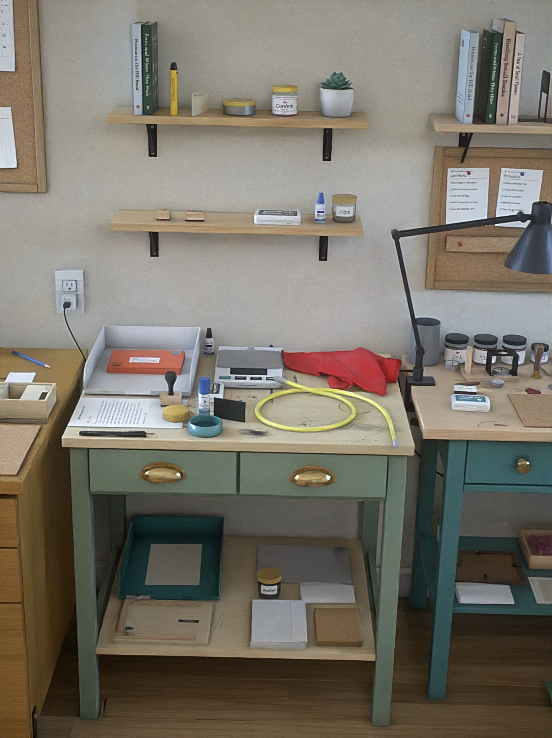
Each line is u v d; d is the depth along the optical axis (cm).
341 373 283.1
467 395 273.0
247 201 294.4
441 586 276.8
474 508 324.1
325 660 302.7
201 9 278.3
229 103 274.2
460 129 269.8
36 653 256.5
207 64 282.7
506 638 314.4
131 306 304.4
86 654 271.4
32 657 252.3
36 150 288.7
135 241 298.3
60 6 278.4
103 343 300.9
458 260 298.0
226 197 294.1
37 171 290.5
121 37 280.7
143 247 298.8
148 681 292.6
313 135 288.5
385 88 284.3
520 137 288.2
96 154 290.6
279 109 275.2
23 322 306.2
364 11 278.1
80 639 270.0
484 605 285.0
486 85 270.4
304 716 280.7
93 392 273.2
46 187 292.1
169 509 325.1
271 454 251.6
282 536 327.7
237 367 284.2
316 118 273.7
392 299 303.1
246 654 271.5
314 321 305.4
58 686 289.9
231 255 299.4
